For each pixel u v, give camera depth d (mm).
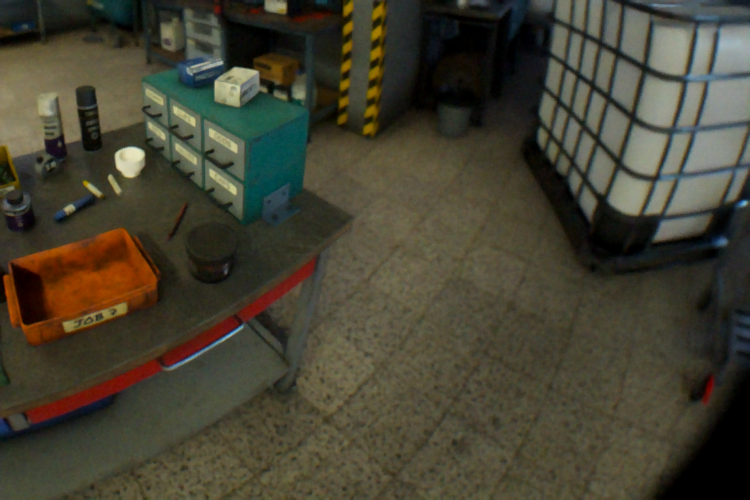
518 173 1484
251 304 626
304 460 574
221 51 3211
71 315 495
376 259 1307
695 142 421
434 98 2656
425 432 516
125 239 704
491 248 1106
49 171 1008
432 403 599
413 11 2398
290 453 610
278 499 473
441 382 656
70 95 3780
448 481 327
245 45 3336
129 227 785
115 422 683
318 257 716
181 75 1052
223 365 840
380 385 743
